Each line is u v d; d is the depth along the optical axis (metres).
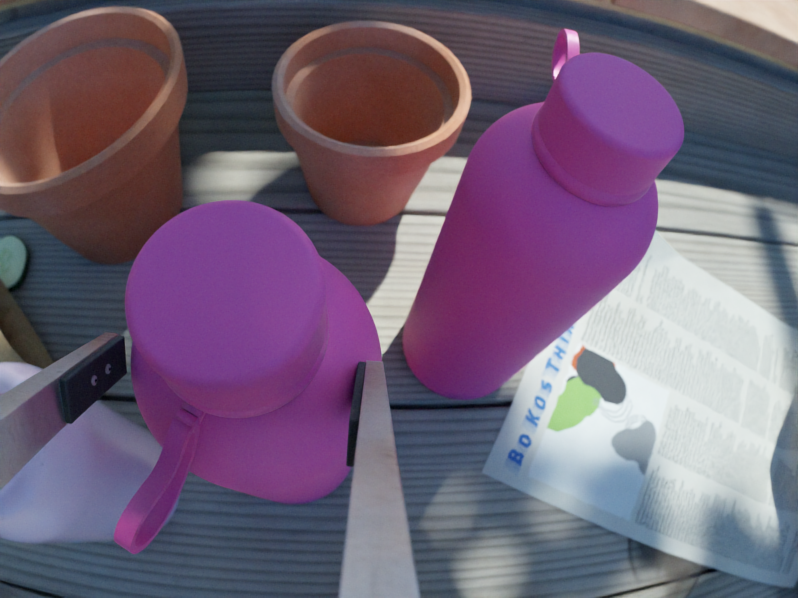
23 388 0.093
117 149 0.219
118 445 0.196
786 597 0.288
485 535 0.295
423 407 0.333
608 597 0.293
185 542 0.272
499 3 0.343
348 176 0.291
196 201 0.354
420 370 0.306
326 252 0.351
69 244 0.292
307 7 0.325
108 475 0.179
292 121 0.264
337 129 0.362
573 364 0.341
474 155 0.176
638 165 0.132
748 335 0.368
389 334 0.335
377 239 0.359
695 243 0.395
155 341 0.095
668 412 0.334
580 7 0.357
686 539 0.301
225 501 0.285
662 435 0.328
